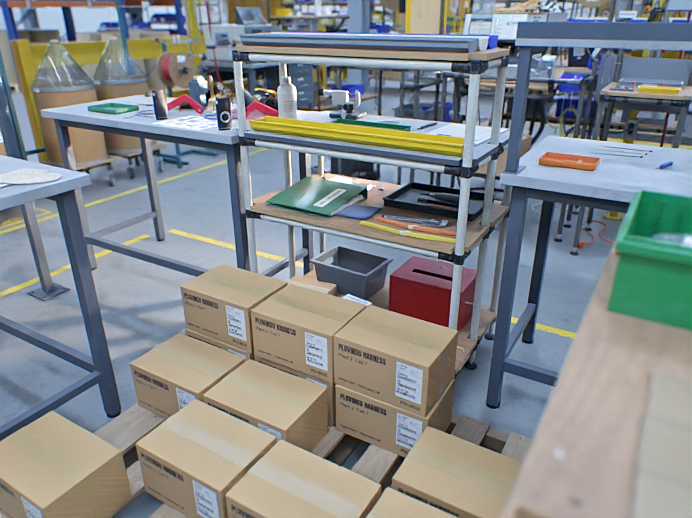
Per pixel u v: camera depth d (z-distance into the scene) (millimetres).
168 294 2725
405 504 1215
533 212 3799
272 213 2045
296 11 6589
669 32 1261
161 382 1650
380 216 1986
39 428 1441
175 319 2504
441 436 1408
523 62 1454
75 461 1335
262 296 1753
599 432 613
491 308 2288
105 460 1338
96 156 4181
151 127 2268
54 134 4002
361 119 2199
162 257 2644
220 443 1388
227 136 2071
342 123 1964
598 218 3686
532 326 2274
